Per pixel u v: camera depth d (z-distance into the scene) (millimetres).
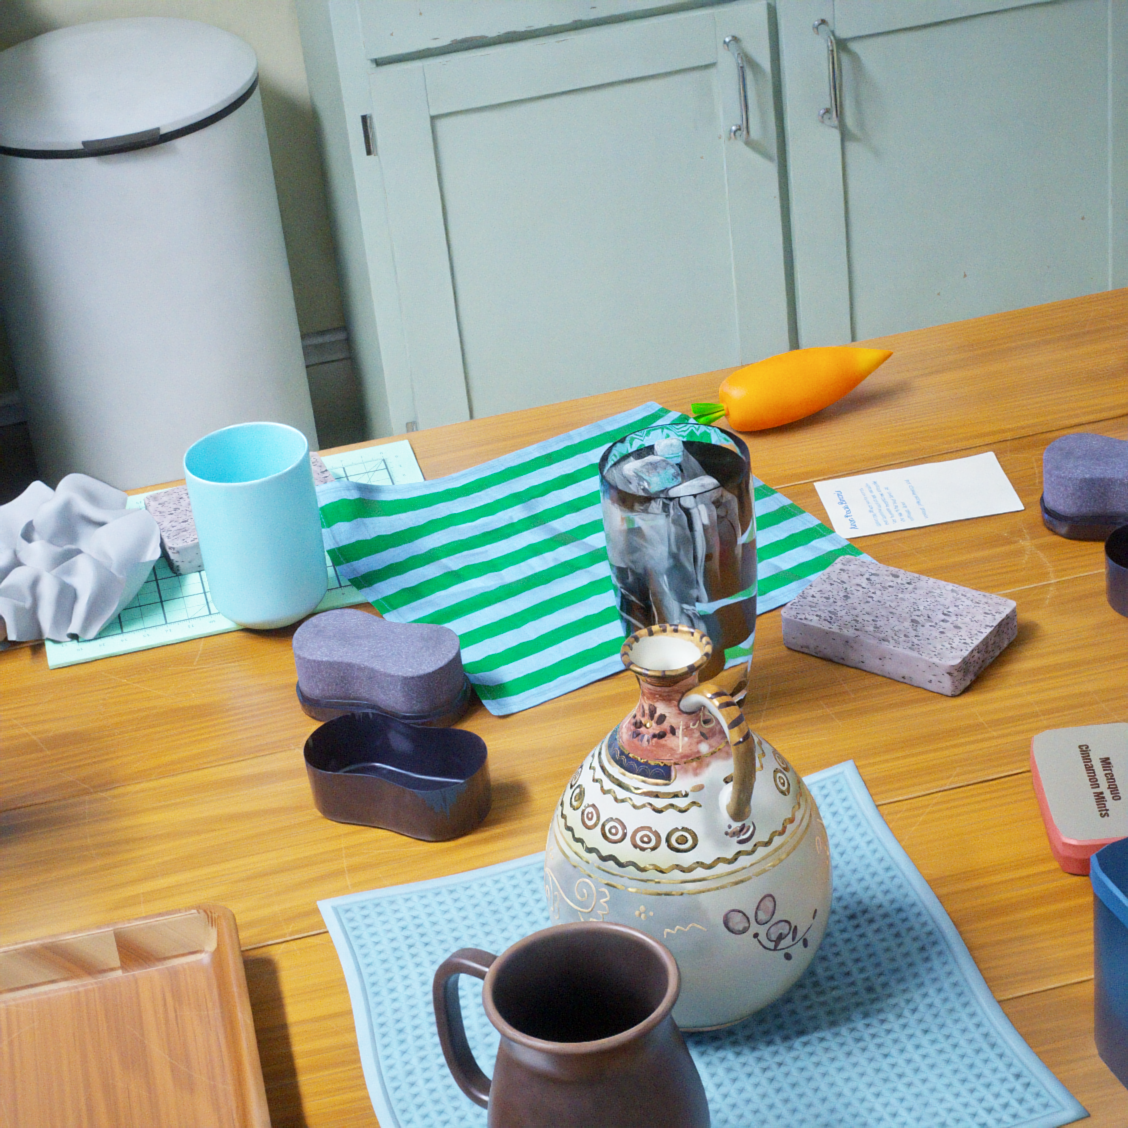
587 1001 1185
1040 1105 1227
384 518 1696
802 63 2893
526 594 1622
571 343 2997
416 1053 1297
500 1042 1152
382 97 2805
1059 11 2941
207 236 2858
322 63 2931
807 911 1251
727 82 2884
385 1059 1295
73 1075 1297
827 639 1528
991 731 1467
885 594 1548
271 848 1443
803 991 1307
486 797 1439
